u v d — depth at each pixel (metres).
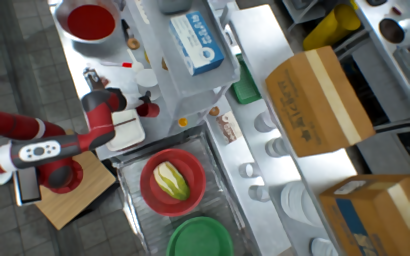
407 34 2.196
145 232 1.385
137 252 1.973
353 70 2.695
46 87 2.178
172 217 1.380
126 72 1.513
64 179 1.045
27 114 2.136
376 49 2.152
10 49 2.202
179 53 0.814
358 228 0.665
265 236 1.422
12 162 0.675
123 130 1.244
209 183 1.555
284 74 0.744
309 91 0.687
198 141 1.619
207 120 1.485
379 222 0.593
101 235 1.947
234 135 1.466
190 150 1.588
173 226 1.370
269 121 1.015
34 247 1.826
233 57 0.824
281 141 0.968
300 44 3.064
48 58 2.258
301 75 0.697
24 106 2.091
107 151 1.351
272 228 1.446
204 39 0.771
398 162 2.294
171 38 0.824
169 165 1.402
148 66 1.560
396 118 2.190
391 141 2.286
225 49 0.859
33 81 2.168
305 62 0.715
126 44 1.568
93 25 1.491
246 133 1.127
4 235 1.806
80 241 1.902
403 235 0.590
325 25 2.627
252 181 1.502
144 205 1.426
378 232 0.607
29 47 2.246
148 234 1.324
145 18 1.167
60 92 2.195
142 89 1.325
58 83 2.214
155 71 1.109
